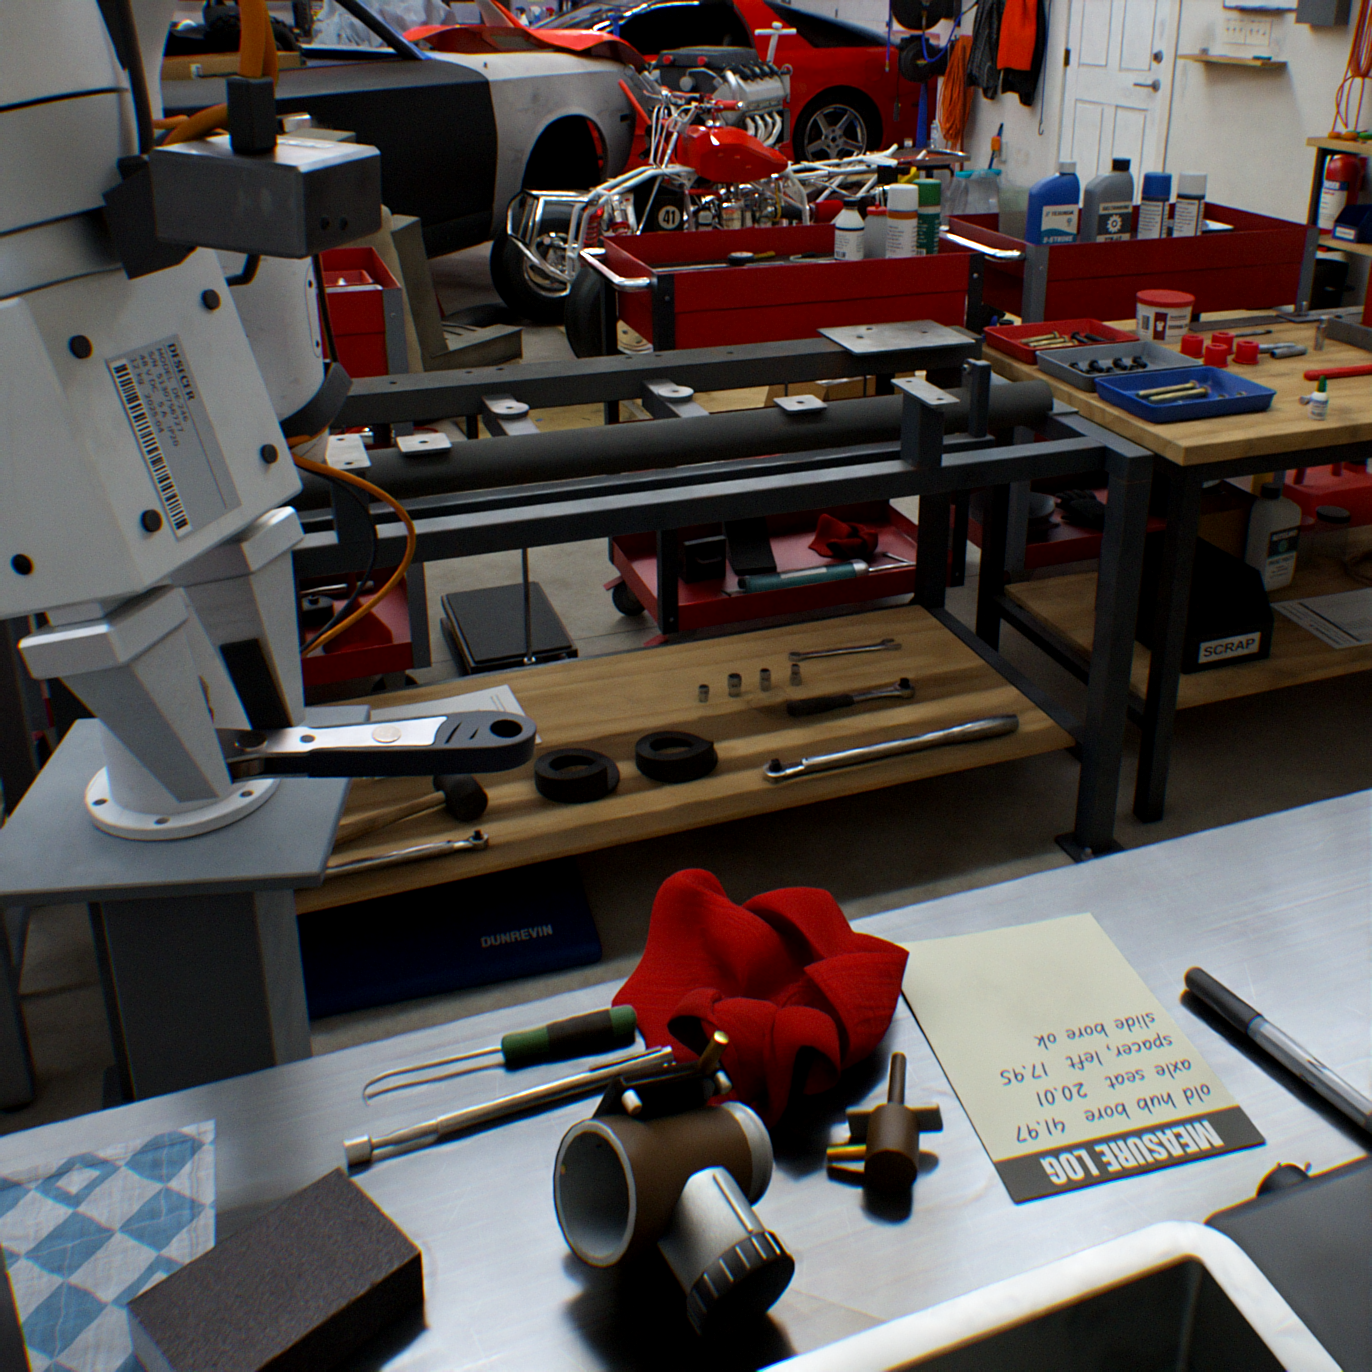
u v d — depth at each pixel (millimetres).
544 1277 631
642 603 3112
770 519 3480
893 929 865
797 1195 675
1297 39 6240
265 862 900
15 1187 672
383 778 2284
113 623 368
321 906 1983
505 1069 750
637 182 5462
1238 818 2590
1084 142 7836
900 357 2635
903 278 2927
